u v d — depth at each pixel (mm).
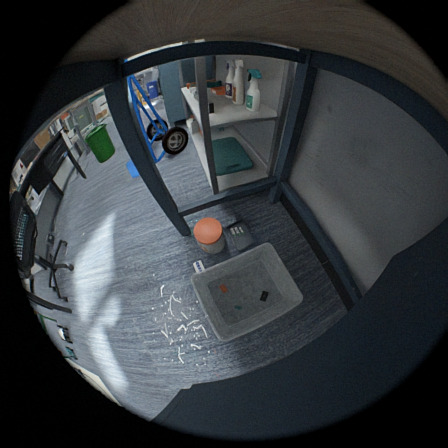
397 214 267
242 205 887
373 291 165
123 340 349
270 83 553
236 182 842
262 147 887
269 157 792
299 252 731
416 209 202
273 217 849
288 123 490
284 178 715
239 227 802
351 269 489
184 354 397
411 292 73
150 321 469
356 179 384
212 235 609
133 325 429
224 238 763
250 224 817
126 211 816
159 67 809
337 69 215
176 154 1168
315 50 222
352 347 77
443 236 68
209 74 1111
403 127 174
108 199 864
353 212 433
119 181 977
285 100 507
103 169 1083
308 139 520
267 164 891
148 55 140
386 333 56
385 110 199
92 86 69
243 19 83
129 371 215
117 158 1179
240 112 578
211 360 397
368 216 374
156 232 753
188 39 168
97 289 479
